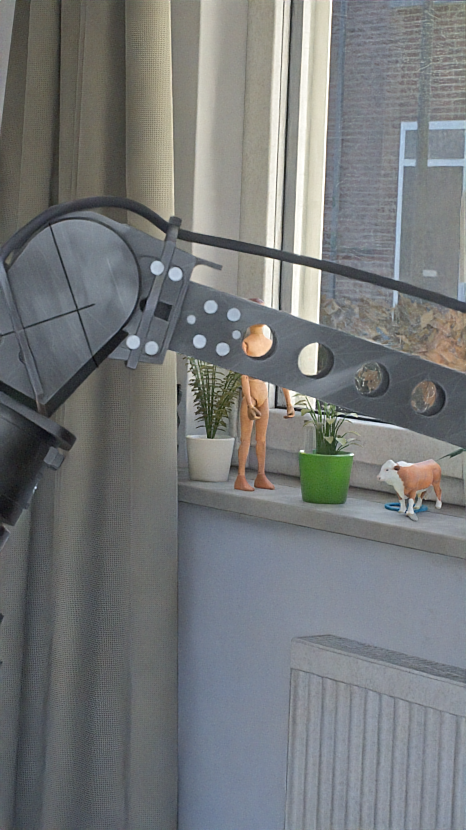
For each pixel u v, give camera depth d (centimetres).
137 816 349.9
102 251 98.0
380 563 345.5
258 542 370.2
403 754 325.7
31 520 369.6
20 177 363.9
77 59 360.8
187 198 384.4
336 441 340.4
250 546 371.9
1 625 368.9
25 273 97.9
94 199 98.8
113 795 358.2
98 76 345.8
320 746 340.4
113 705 357.7
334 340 101.5
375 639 346.8
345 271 105.1
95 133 346.2
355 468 364.7
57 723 350.7
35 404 98.7
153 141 342.9
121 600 356.9
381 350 101.6
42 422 101.0
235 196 388.1
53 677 351.4
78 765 352.7
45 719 380.1
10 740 371.0
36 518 377.4
